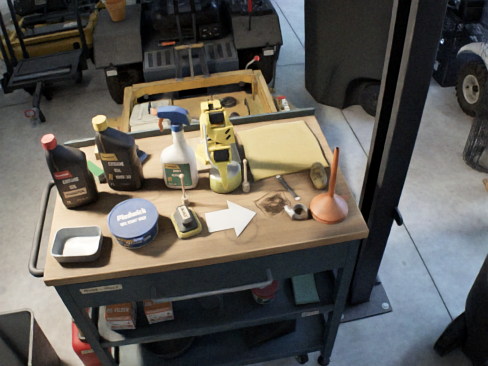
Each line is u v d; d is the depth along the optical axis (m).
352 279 2.043
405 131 1.312
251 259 1.171
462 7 2.830
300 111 1.540
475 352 1.542
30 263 1.195
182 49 2.705
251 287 1.173
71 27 3.662
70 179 1.196
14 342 1.673
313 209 1.217
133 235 1.121
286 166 1.363
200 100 2.685
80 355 1.667
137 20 2.817
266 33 2.784
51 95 3.314
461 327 1.586
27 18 3.738
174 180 1.287
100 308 1.452
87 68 3.321
